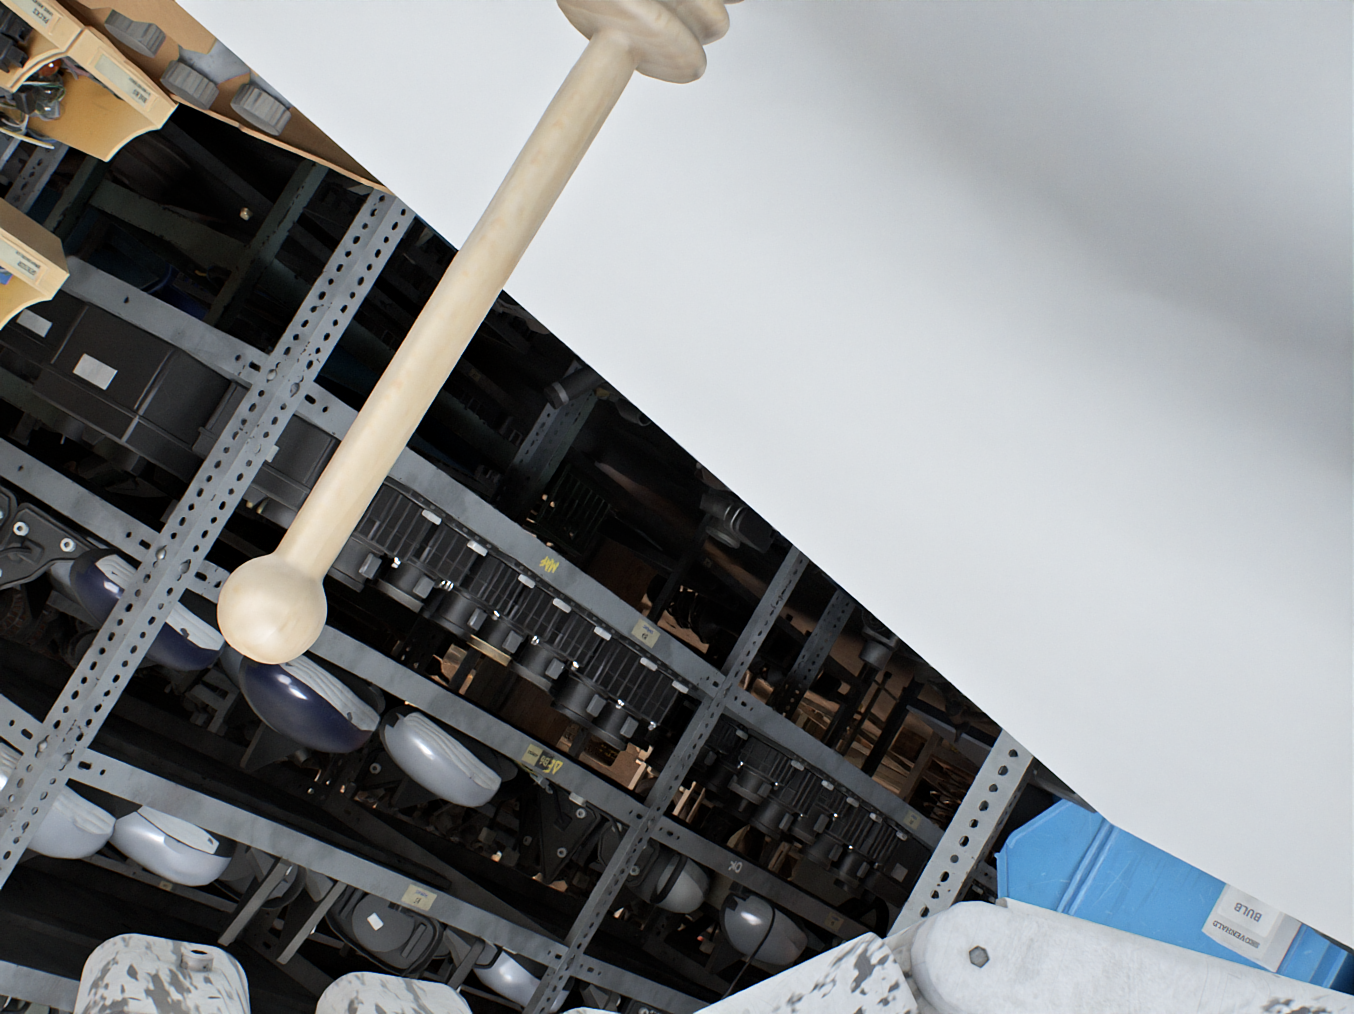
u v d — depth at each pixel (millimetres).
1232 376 340
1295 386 328
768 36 312
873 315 426
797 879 7538
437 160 512
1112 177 290
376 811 3884
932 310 399
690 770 4152
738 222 416
